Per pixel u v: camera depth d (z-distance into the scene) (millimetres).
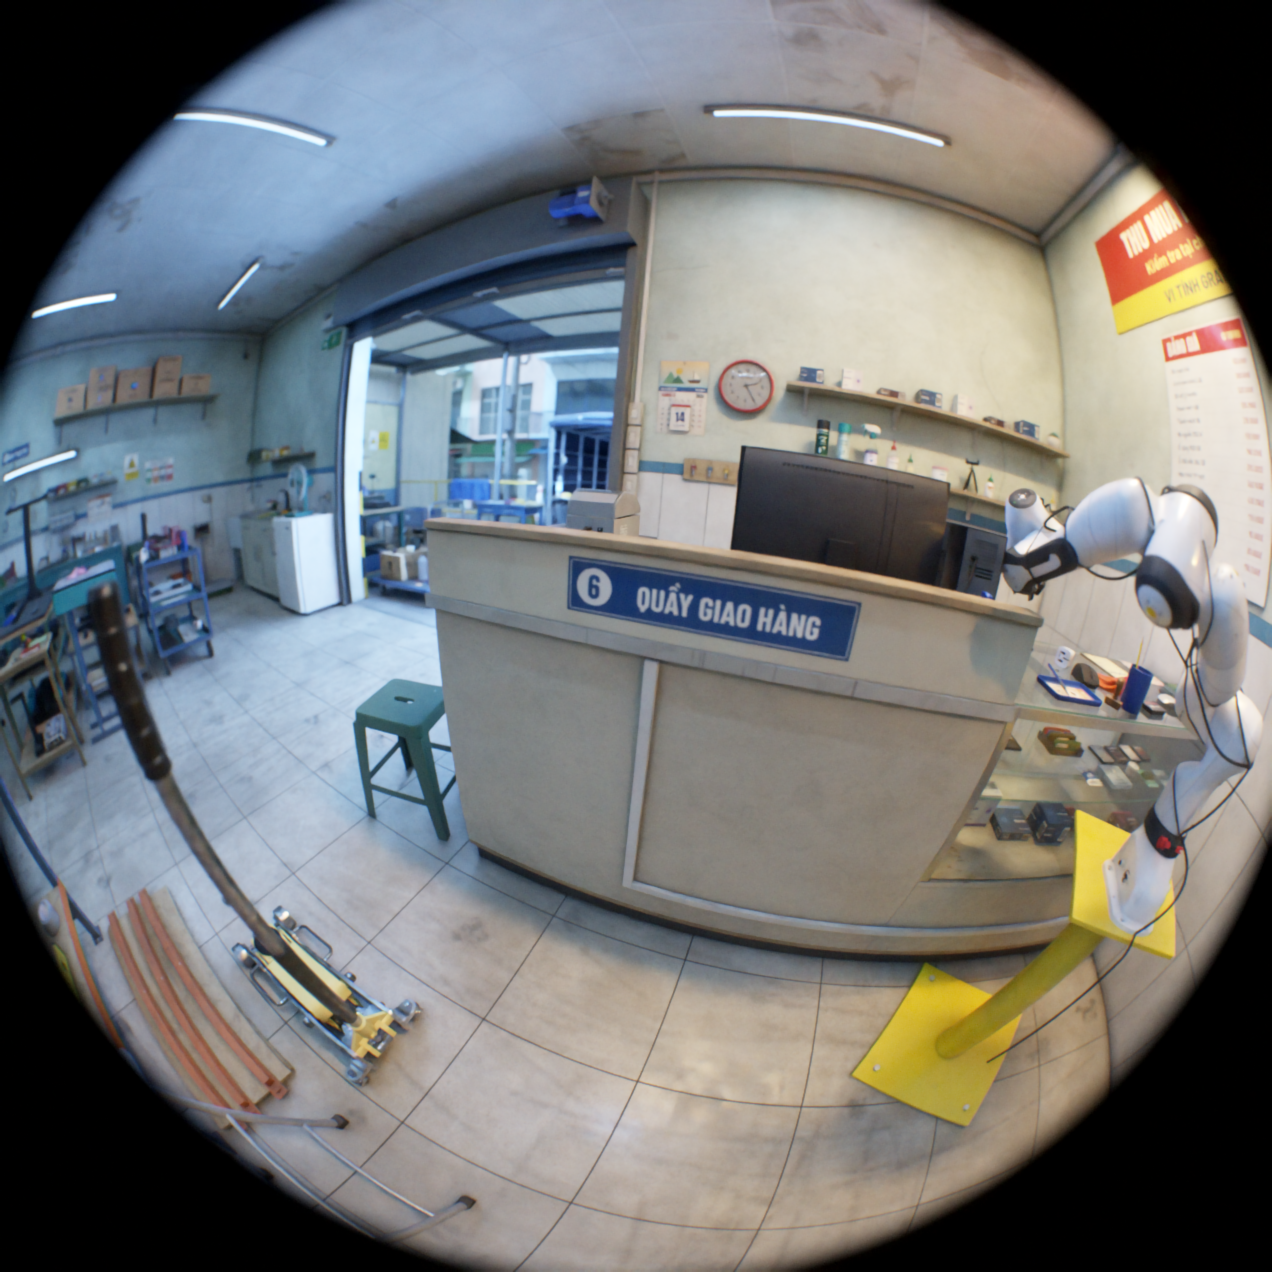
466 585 852
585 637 784
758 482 792
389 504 3885
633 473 2232
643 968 878
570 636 794
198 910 566
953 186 965
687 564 685
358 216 1658
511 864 1157
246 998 413
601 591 749
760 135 1140
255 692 1801
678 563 690
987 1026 366
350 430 2959
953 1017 535
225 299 1920
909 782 661
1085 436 1118
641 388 2086
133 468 2027
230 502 3513
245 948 527
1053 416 1317
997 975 608
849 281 1548
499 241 1808
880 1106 357
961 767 616
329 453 3049
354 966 691
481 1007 696
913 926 731
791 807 758
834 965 840
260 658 2175
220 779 1130
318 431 3050
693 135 1234
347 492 3110
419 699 1283
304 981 338
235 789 1122
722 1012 739
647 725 797
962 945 693
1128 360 629
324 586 3117
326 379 2872
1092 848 358
